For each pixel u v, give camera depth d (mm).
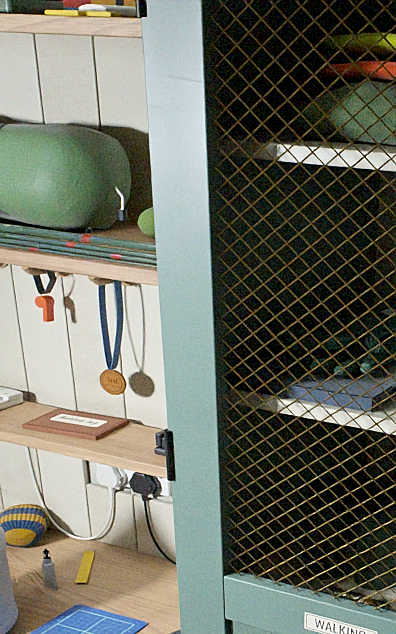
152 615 1621
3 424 1629
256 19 995
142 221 1345
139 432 1619
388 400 1075
